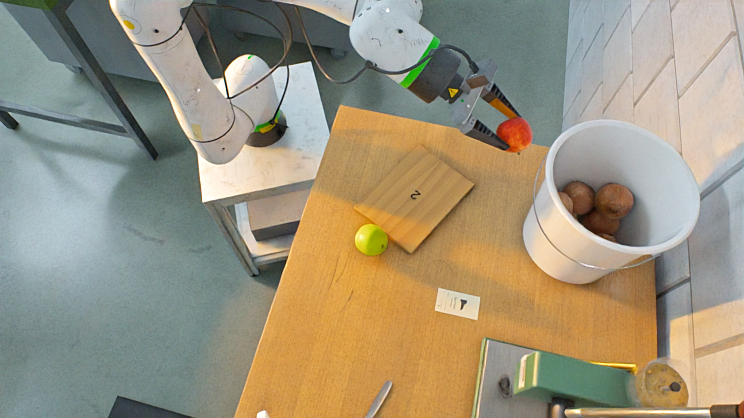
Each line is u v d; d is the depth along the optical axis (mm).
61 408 1705
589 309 1040
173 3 887
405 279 1065
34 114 2076
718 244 925
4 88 2367
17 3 1413
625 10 1751
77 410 1704
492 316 1030
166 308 1880
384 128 1249
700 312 934
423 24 2608
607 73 1803
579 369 742
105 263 1959
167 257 1976
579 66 2216
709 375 865
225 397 1735
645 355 996
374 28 811
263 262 1844
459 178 1170
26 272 1935
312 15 2212
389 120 1261
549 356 750
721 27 1074
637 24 1610
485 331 1015
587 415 693
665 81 1304
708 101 1067
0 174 2142
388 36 815
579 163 1049
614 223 1059
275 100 1361
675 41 1292
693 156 1083
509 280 1067
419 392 958
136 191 2113
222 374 1771
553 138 2279
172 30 904
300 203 1819
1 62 2445
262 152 1445
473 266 1081
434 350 996
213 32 2557
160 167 2171
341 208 1142
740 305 825
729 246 890
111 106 1852
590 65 2045
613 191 1010
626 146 978
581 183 1076
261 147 1454
